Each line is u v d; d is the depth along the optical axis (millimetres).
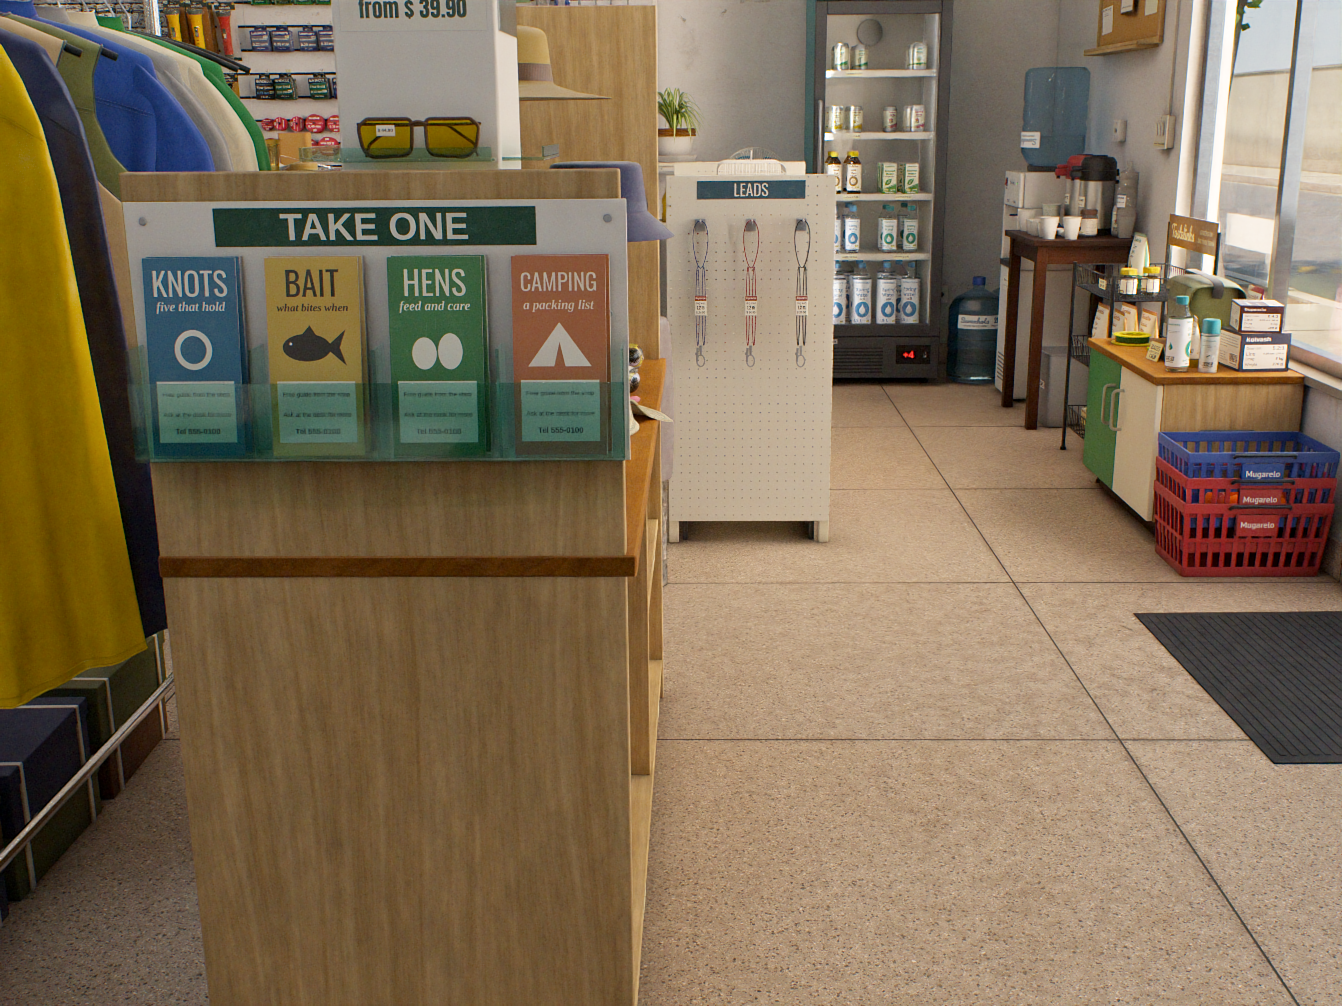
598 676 1620
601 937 1710
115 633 1906
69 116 1837
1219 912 2223
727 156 6991
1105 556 4024
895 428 5704
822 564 3973
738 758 2772
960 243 7081
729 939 2161
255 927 1716
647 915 2228
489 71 1554
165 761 2781
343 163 1584
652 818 2537
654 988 2041
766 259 3951
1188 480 3748
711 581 3835
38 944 2164
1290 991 2020
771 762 2754
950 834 2472
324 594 1600
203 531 1583
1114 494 4621
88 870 2377
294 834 1681
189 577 1598
